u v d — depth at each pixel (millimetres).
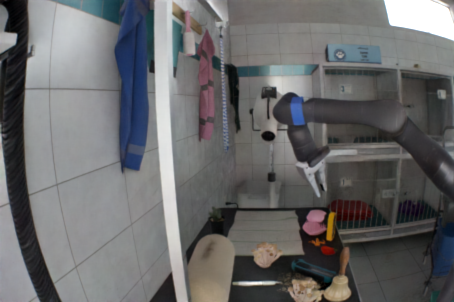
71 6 547
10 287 335
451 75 1626
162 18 434
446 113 1698
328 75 2454
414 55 2237
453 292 424
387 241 2063
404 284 1381
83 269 592
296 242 1029
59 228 532
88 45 641
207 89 1518
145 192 965
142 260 904
